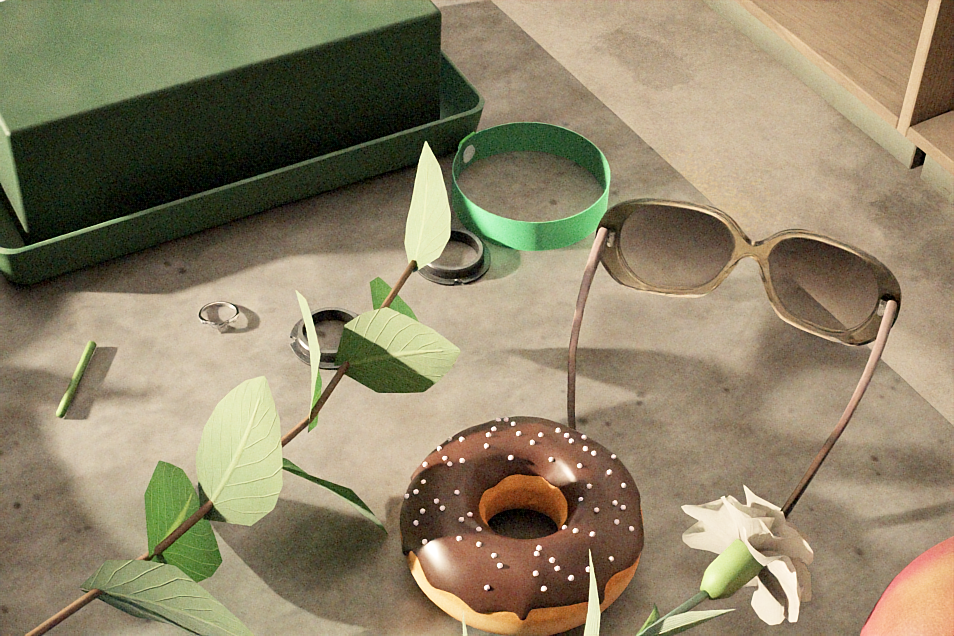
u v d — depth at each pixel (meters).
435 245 0.761
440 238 0.759
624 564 0.693
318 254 0.865
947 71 2.219
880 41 2.387
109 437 0.774
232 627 0.653
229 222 0.881
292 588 0.717
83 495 0.749
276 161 0.887
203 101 0.838
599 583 0.684
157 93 0.822
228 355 0.813
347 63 0.867
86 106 0.811
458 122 0.905
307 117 0.878
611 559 0.687
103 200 0.847
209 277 0.851
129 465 0.762
